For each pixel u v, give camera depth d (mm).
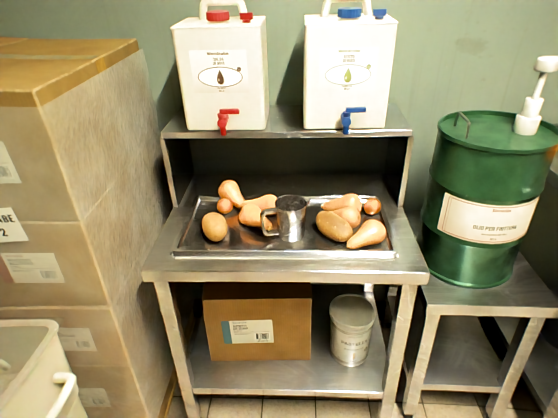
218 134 1157
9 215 895
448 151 1050
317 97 1097
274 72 1311
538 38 1230
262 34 1064
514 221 1060
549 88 1304
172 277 1051
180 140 1330
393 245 1063
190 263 1061
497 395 1378
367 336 1339
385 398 1327
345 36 1013
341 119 1093
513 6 1187
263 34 1092
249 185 1418
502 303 1130
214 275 1042
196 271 1037
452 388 1370
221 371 1404
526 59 1261
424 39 1240
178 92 1361
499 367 1417
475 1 1182
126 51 1160
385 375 1287
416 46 1252
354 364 1397
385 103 1099
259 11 1218
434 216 1158
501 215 1044
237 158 1482
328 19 1065
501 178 991
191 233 1163
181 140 1341
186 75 1081
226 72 1072
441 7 1193
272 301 1280
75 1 1229
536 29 1217
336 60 1043
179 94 1364
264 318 1322
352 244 1040
